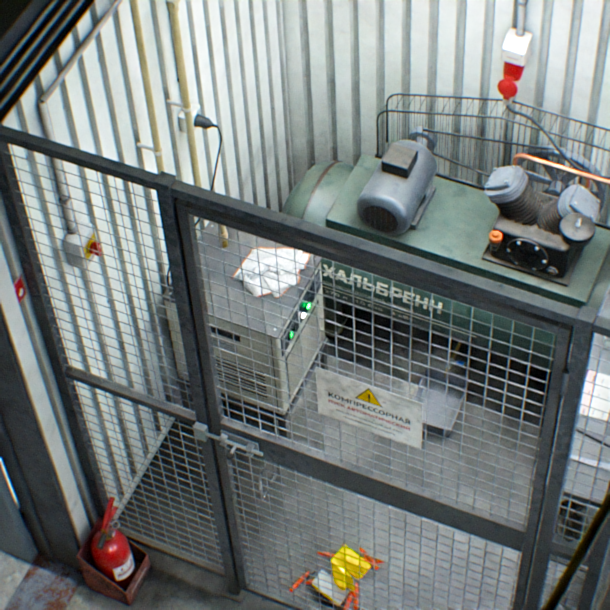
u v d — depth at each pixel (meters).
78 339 4.853
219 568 5.364
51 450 4.856
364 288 5.661
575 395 3.630
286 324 5.196
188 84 5.001
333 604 5.191
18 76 1.058
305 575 5.465
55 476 4.985
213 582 5.475
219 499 4.880
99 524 5.369
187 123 4.911
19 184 4.134
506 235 5.294
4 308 4.249
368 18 5.436
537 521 4.167
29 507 5.219
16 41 1.093
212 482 4.807
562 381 3.594
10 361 4.444
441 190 5.626
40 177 4.238
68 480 5.061
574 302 5.331
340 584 5.368
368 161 5.722
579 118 5.374
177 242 3.846
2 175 3.950
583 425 4.219
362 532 5.576
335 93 5.833
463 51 5.387
